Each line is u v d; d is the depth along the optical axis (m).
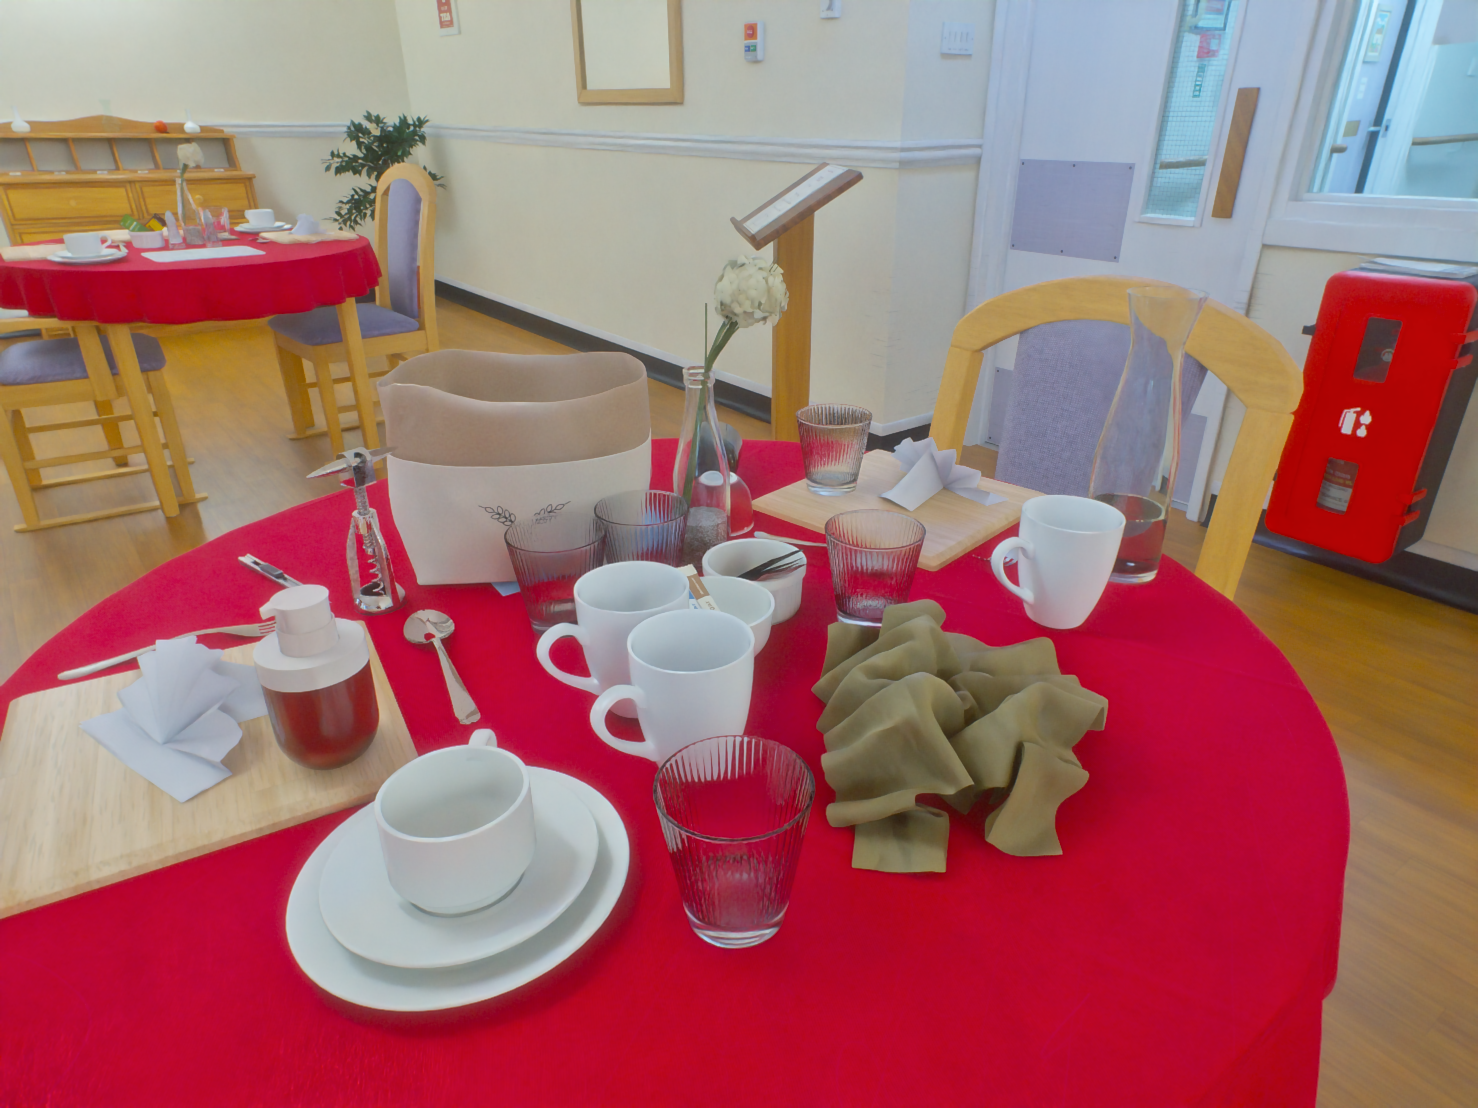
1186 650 0.807
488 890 0.519
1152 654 0.801
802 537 1.020
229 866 0.583
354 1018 0.486
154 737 0.675
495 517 0.883
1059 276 3.218
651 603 0.739
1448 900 1.565
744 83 3.533
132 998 0.499
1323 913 0.547
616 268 4.608
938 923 0.539
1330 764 0.668
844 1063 0.461
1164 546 2.795
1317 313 2.554
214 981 0.508
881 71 3.010
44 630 2.373
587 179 4.607
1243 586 2.563
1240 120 2.646
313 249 3.066
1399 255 2.363
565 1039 0.473
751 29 3.382
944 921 0.540
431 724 0.713
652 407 4.113
